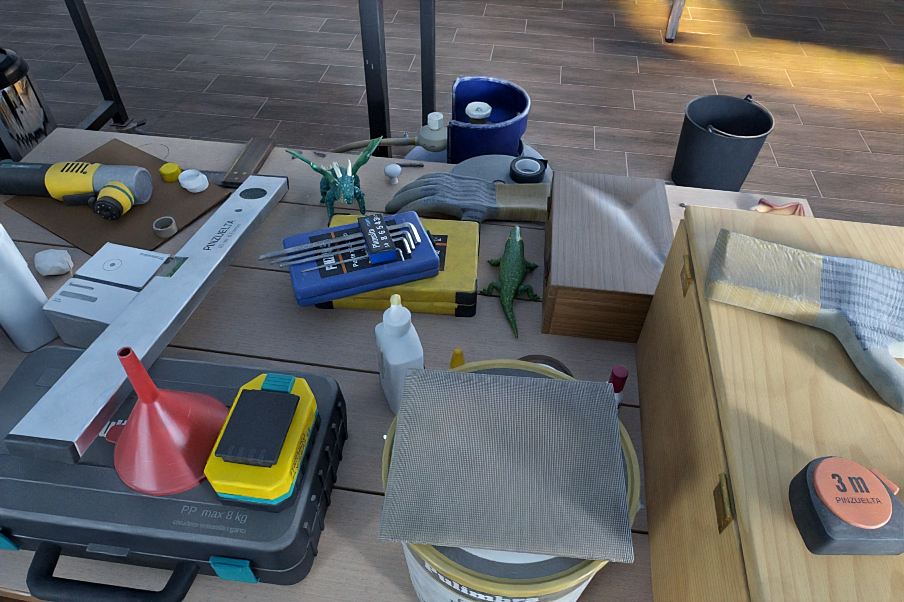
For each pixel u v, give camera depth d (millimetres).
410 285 822
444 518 448
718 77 2883
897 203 2227
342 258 811
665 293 687
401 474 472
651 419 683
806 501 388
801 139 2518
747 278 548
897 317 509
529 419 504
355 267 799
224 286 882
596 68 2926
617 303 771
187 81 2792
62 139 1144
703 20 3345
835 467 399
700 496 496
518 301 869
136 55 2971
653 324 726
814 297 527
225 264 823
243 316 843
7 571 604
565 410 510
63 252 890
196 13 3325
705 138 2068
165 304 721
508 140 1175
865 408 474
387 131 1413
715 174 2135
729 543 426
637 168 2355
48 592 553
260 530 546
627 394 761
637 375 779
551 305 787
